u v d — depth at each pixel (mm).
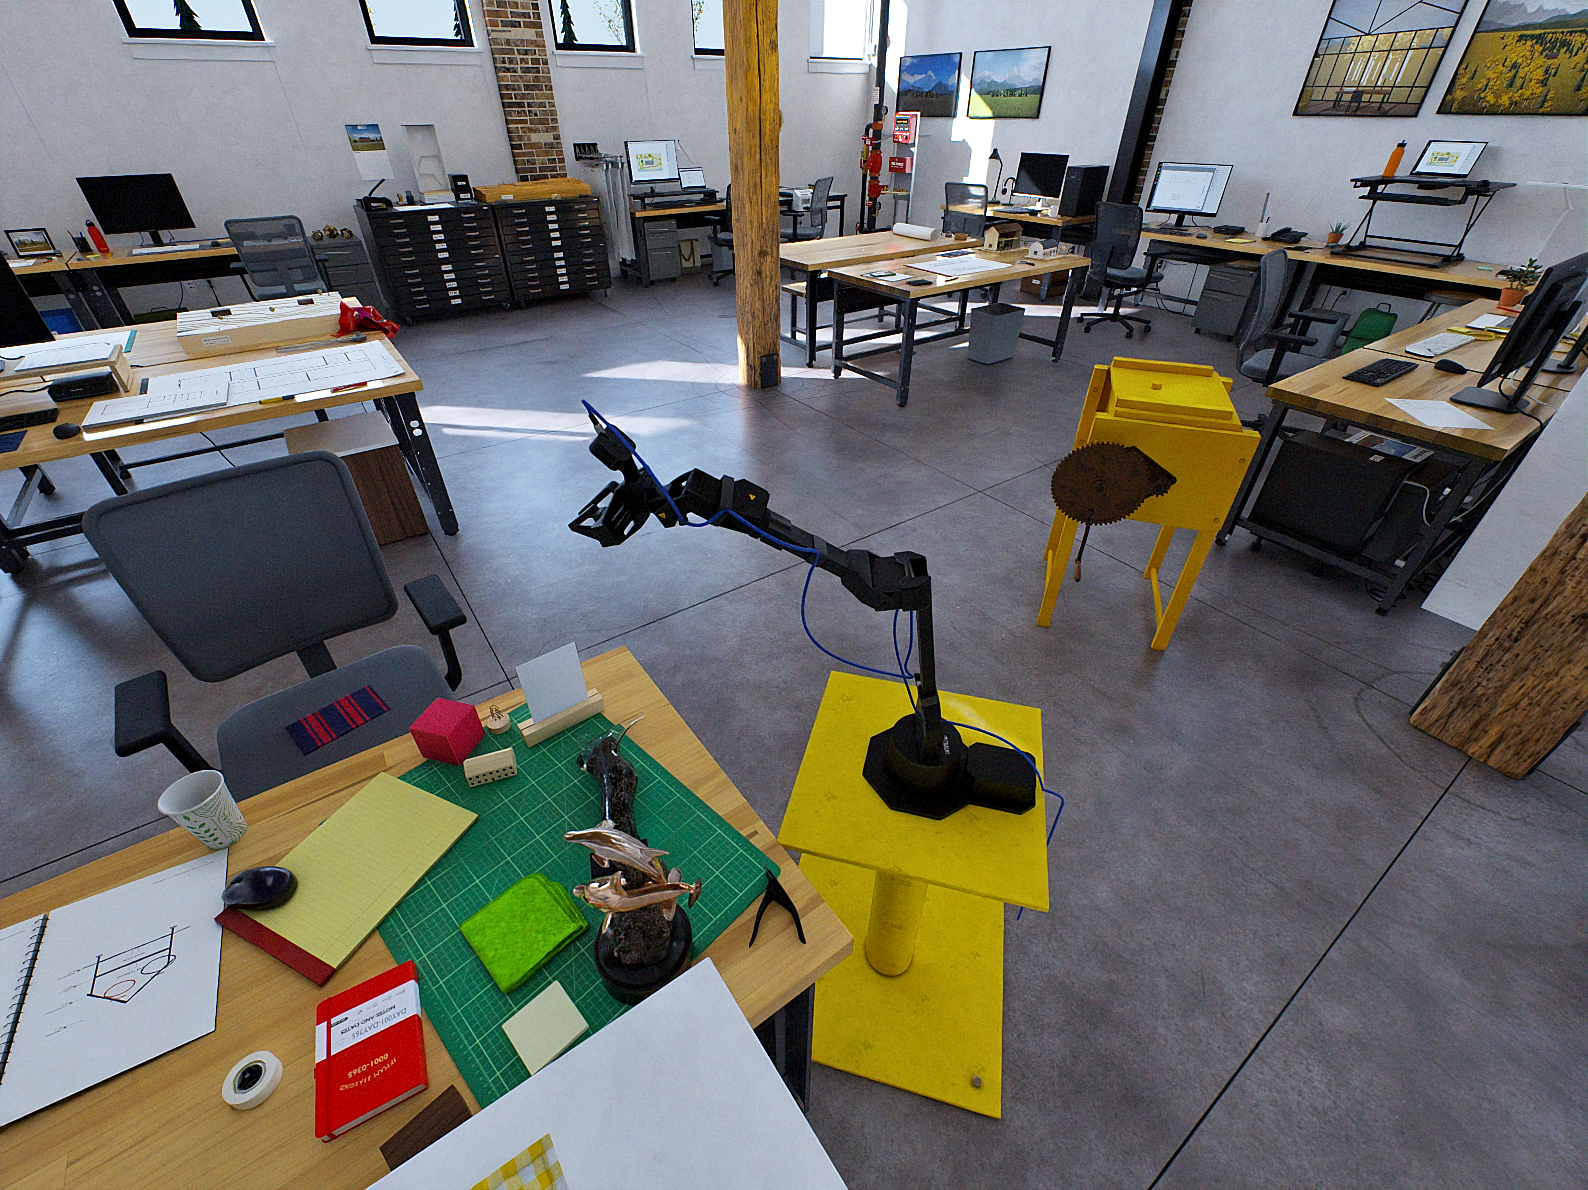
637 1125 470
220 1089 778
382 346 3149
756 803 1989
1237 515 3076
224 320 3251
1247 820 1935
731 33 3764
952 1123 1362
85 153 5262
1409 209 5047
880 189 8466
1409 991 1559
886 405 4601
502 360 5444
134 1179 712
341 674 1732
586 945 909
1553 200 4469
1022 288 7346
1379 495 2644
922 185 8580
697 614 2726
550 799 1100
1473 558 2437
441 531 3264
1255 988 1567
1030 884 1038
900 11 7977
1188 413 2079
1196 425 2063
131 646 2576
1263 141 5619
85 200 5379
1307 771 2076
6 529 2983
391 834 1040
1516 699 1976
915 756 1139
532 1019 828
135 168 5451
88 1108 762
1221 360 5384
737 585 2889
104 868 1004
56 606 2784
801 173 8797
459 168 6687
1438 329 3368
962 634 2618
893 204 9071
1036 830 1115
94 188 5164
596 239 6843
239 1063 782
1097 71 6467
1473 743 2099
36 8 4806
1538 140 4434
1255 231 5880
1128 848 1864
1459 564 2475
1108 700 2326
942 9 7538
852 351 5604
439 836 1037
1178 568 2983
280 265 5156
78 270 5026
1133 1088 1409
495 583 2907
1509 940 1653
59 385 2617
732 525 918
